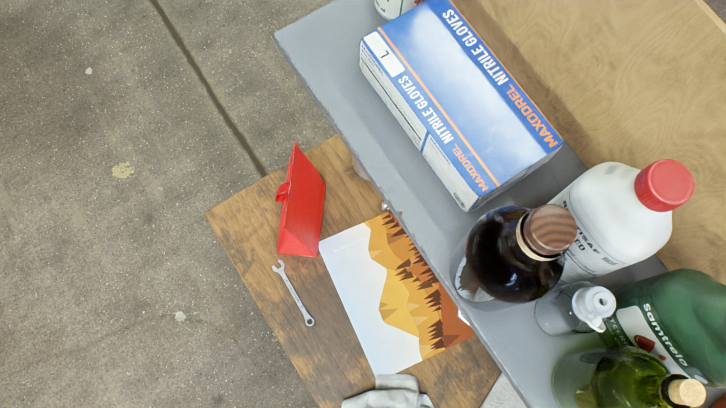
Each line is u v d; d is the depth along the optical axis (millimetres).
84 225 2045
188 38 2274
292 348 1057
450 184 643
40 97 2193
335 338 1063
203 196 2082
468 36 648
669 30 489
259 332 1943
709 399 599
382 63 637
